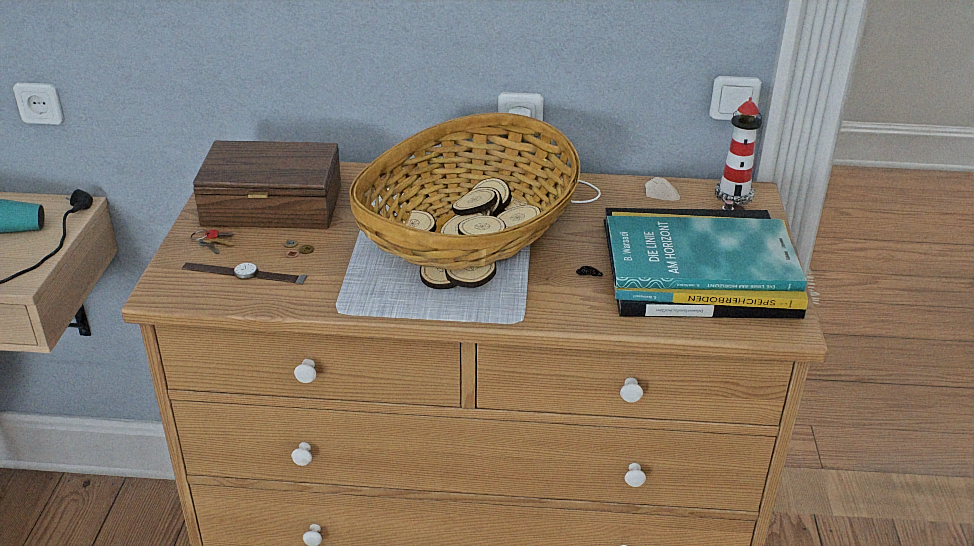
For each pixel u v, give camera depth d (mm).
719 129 1859
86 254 1966
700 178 1919
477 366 1576
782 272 1527
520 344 1518
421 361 1578
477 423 1643
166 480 2467
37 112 1940
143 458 2443
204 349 1598
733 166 1784
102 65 1878
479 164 1809
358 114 1897
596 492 1712
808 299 1580
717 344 1491
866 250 3327
